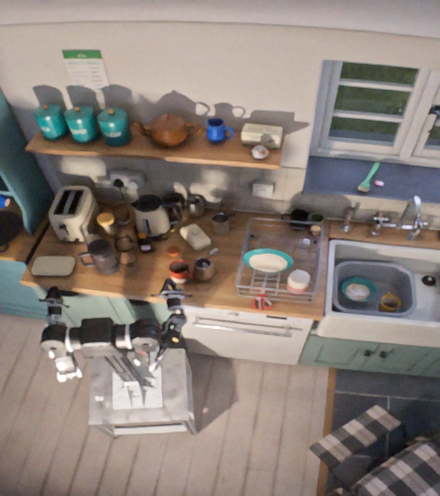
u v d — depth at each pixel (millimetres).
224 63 1577
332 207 2176
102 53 1601
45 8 807
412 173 2160
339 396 2547
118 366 1796
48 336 1537
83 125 1737
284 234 2196
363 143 2168
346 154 2209
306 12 799
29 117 1940
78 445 2389
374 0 504
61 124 1795
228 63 1574
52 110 1746
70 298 2207
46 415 2502
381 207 2121
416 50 1408
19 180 2066
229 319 2133
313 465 2298
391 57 1449
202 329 2293
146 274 2066
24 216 2180
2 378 2651
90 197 2167
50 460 2331
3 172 1929
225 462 2324
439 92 1831
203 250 2146
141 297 1995
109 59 1622
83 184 2301
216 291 1999
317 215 2211
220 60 1568
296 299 1962
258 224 2145
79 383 2632
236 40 1487
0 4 663
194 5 759
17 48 1616
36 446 2381
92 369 2214
